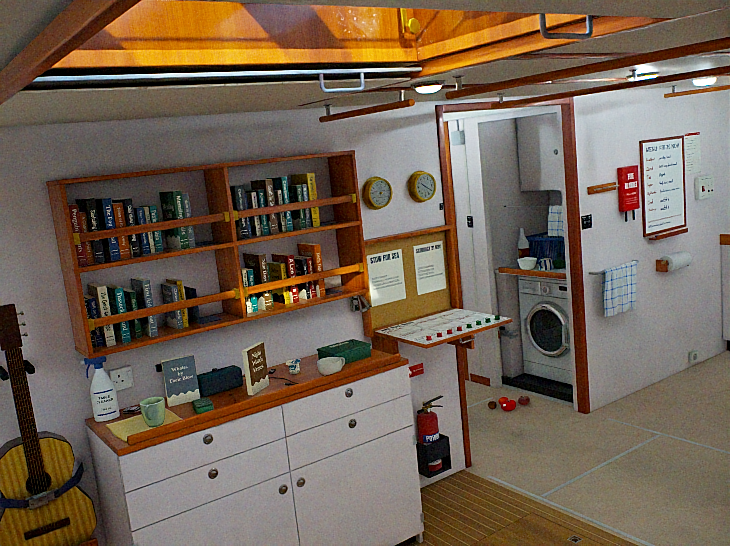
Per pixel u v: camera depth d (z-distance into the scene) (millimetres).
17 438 2661
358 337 3569
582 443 4230
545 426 4534
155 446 2552
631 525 3304
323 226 3170
